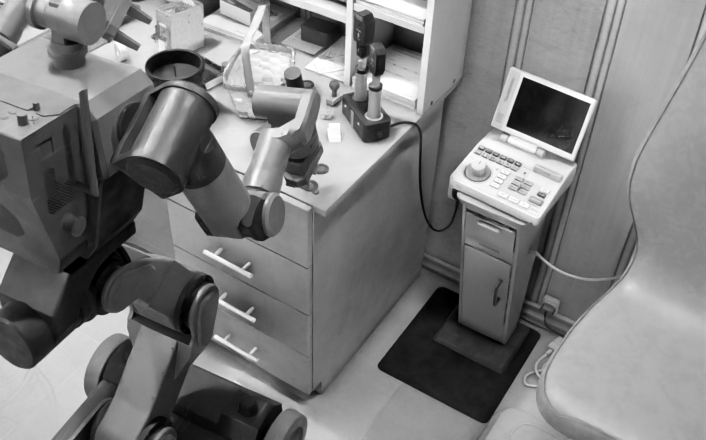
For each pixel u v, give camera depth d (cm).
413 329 249.9
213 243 205.7
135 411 182.3
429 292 262.8
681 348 183.4
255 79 209.3
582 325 189.2
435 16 187.4
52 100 117.9
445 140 236.3
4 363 234.7
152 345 184.3
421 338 247.4
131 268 150.2
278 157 151.3
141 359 184.4
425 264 269.3
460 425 226.4
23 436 217.1
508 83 203.3
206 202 130.0
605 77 196.9
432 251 266.0
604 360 180.0
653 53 186.1
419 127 202.9
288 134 152.4
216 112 123.2
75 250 129.8
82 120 114.9
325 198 180.5
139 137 117.1
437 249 264.1
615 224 219.8
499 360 240.6
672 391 174.3
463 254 220.3
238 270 199.4
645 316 189.5
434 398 232.7
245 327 220.8
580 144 212.0
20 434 217.5
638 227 188.6
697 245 180.7
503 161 202.0
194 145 119.0
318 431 223.3
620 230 220.0
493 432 217.5
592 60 196.4
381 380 236.8
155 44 225.1
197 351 185.0
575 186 220.3
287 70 159.9
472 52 213.9
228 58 221.0
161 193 120.7
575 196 222.0
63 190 121.3
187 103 119.1
